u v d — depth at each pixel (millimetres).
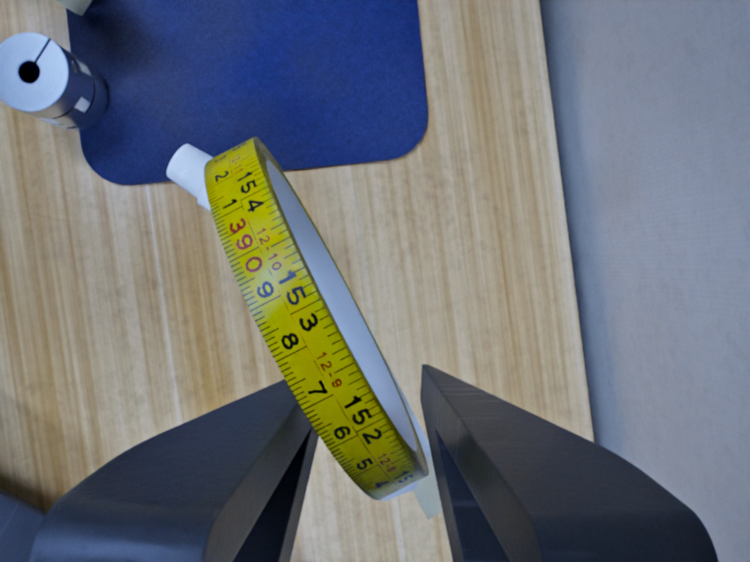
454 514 111
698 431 294
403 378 388
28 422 385
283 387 121
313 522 389
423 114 382
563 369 390
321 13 379
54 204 382
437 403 124
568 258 389
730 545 279
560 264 389
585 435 391
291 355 107
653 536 68
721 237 255
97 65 377
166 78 378
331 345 107
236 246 111
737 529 272
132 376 385
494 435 96
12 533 339
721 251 256
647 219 316
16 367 384
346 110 381
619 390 381
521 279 388
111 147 378
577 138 394
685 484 313
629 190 332
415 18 380
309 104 380
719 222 255
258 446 91
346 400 109
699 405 290
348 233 386
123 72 378
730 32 232
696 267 277
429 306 388
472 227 387
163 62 378
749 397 250
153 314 385
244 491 81
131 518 70
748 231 237
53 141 381
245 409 107
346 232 386
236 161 125
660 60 283
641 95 305
